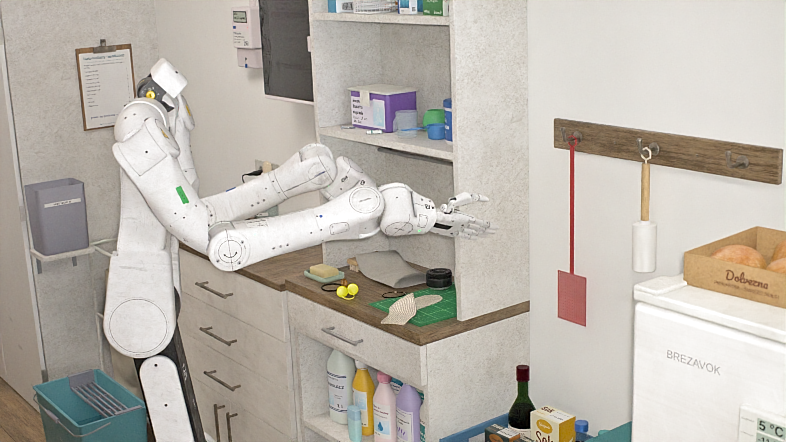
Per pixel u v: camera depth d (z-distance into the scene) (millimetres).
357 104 2812
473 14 2375
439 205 2868
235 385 3289
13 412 4245
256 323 3097
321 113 2867
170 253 2298
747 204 2087
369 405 2873
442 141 2584
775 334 1366
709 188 2154
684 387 1506
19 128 3840
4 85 3791
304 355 2977
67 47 3896
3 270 4236
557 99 2452
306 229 2175
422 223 2244
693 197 2191
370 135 2712
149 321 2300
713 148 2108
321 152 2461
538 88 2495
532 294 2645
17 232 3981
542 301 2621
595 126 2352
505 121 2494
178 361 2379
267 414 3149
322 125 2876
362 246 3035
